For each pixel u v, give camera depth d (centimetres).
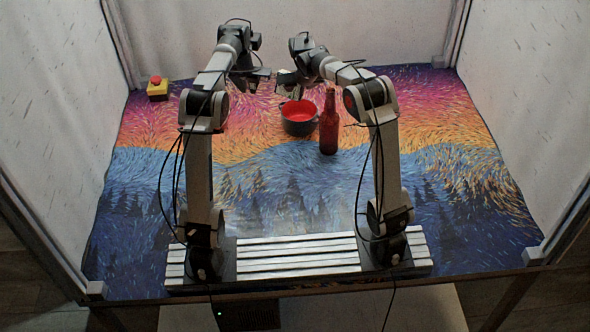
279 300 180.1
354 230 115.4
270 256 112.3
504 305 130.8
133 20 151.0
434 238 118.0
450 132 145.0
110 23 146.6
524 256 111.2
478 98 150.3
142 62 163.6
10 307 205.4
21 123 92.3
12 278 216.3
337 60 104.4
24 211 83.4
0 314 202.9
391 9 154.3
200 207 97.4
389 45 165.1
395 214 99.9
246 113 155.3
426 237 118.3
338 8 153.0
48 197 102.4
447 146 140.7
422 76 165.7
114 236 122.5
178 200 130.4
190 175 94.7
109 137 144.0
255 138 146.6
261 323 167.1
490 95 142.0
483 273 111.0
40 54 101.2
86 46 128.2
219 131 92.9
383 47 165.5
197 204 97.2
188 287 109.5
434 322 170.6
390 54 168.1
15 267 220.7
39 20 101.8
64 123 112.1
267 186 132.6
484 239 117.0
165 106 159.8
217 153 142.7
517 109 125.6
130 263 116.5
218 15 152.4
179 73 168.2
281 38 160.6
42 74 101.7
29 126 95.2
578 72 97.1
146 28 154.1
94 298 108.6
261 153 141.9
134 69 160.6
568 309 193.5
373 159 94.9
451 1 152.8
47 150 102.6
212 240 98.7
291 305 178.4
